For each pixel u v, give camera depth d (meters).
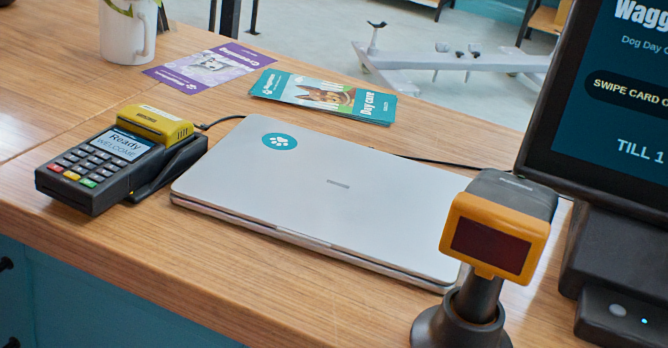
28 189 0.731
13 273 0.818
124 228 0.701
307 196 0.768
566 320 0.687
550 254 0.782
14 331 0.868
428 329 0.618
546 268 0.758
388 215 0.761
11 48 1.022
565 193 0.670
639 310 0.668
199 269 0.665
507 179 0.535
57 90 0.932
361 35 4.182
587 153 0.663
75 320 0.819
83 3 1.229
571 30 0.703
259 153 0.832
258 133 0.875
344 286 0.677
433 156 0.941
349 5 4.663
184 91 0.987
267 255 0.700
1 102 0.880
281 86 1.040
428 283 0.685
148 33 0.986
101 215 0.713
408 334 0.634
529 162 0.670
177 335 0.755
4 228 0.725
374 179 0.823
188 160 0.794
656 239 0.683
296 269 0.688
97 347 0.823
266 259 0.694
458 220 0.487
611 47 0.689
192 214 0.740
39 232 0.704
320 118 0.986
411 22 4.558
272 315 0.627
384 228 0.738
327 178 0.808
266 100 1.008
